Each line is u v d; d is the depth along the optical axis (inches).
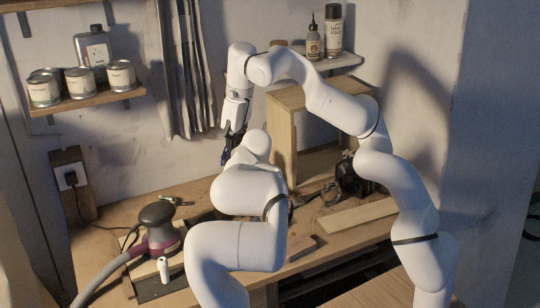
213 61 67.92
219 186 35.09
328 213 65.05
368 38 70.39
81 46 56.53
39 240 67.40
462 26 54.25
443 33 56.93
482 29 55.57
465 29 54.40
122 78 55.88
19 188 63.22
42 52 57.81
